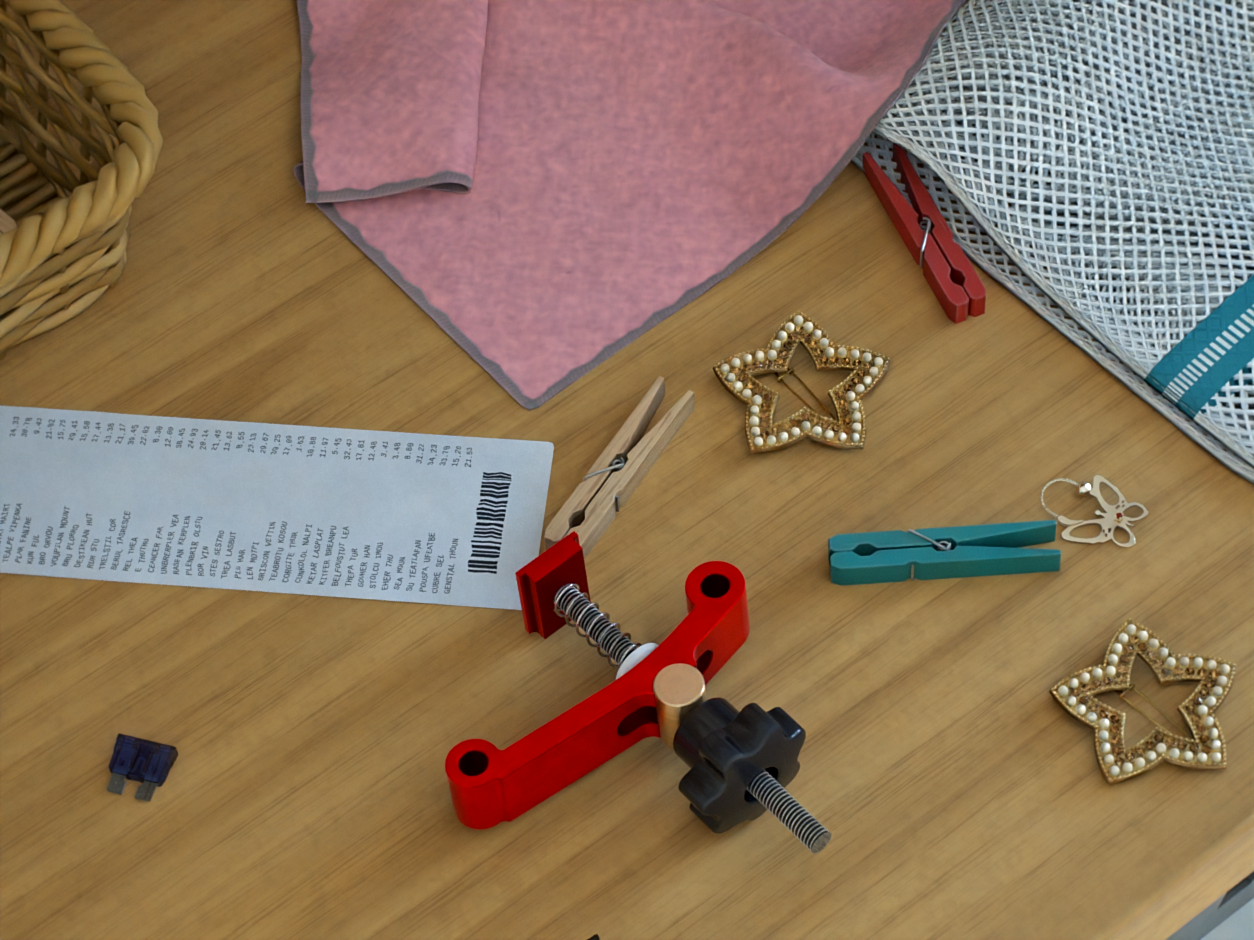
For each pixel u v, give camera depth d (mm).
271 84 1240
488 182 1208
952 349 1159
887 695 1085
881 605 1103
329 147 1208
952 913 1041
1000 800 1062
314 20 1252
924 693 1084
